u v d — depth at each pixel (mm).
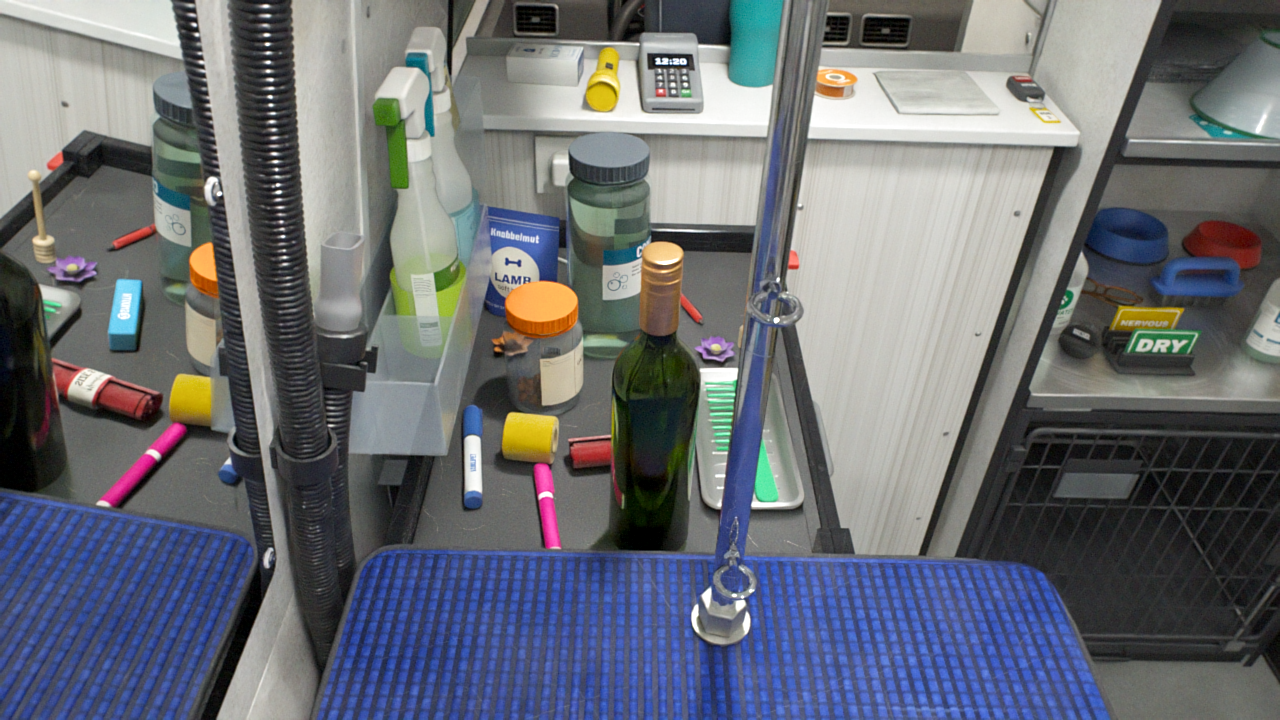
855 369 1460
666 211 1283
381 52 809
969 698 666
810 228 1300
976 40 1595
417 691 656
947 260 1334
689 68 1230
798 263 1259
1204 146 1148
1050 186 1257
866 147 1223
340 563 740
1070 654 698
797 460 954
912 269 1343
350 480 876
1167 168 1826
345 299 619
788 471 931
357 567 740
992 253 1326
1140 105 1282
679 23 1354
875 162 1237
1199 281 1602
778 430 980
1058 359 1472
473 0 2125
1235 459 1909
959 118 1214
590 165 927
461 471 926
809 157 1232
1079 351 1463
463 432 955
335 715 639
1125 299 1564
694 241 1265
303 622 755
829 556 765
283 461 613
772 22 1214
